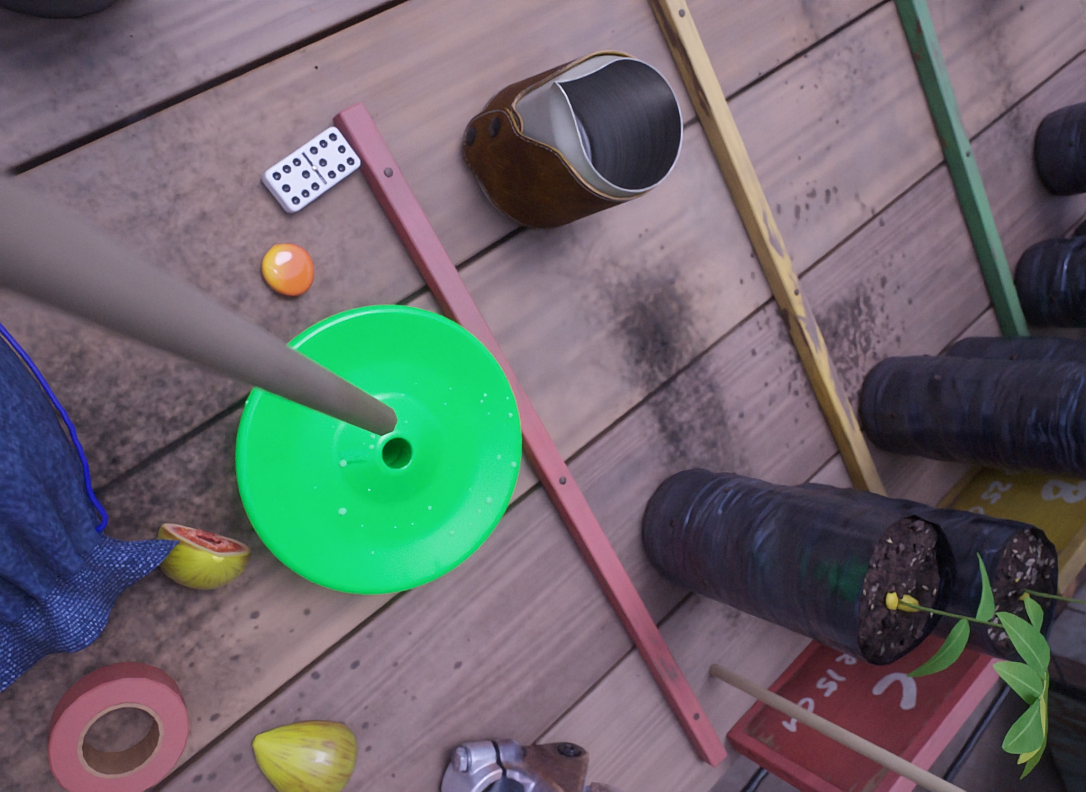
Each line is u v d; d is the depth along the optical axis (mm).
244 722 450
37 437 333
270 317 441
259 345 112
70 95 390
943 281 730
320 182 438
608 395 556
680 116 445
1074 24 809
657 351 573
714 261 596
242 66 429
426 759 504
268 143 436
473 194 497
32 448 330
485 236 503
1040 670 344
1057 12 794
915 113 697
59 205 390
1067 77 809
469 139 476
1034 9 774
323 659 470
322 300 455
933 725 553
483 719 522
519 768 496
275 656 454
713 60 584
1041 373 566
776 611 474
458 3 485
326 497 397
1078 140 748
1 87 376
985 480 741
